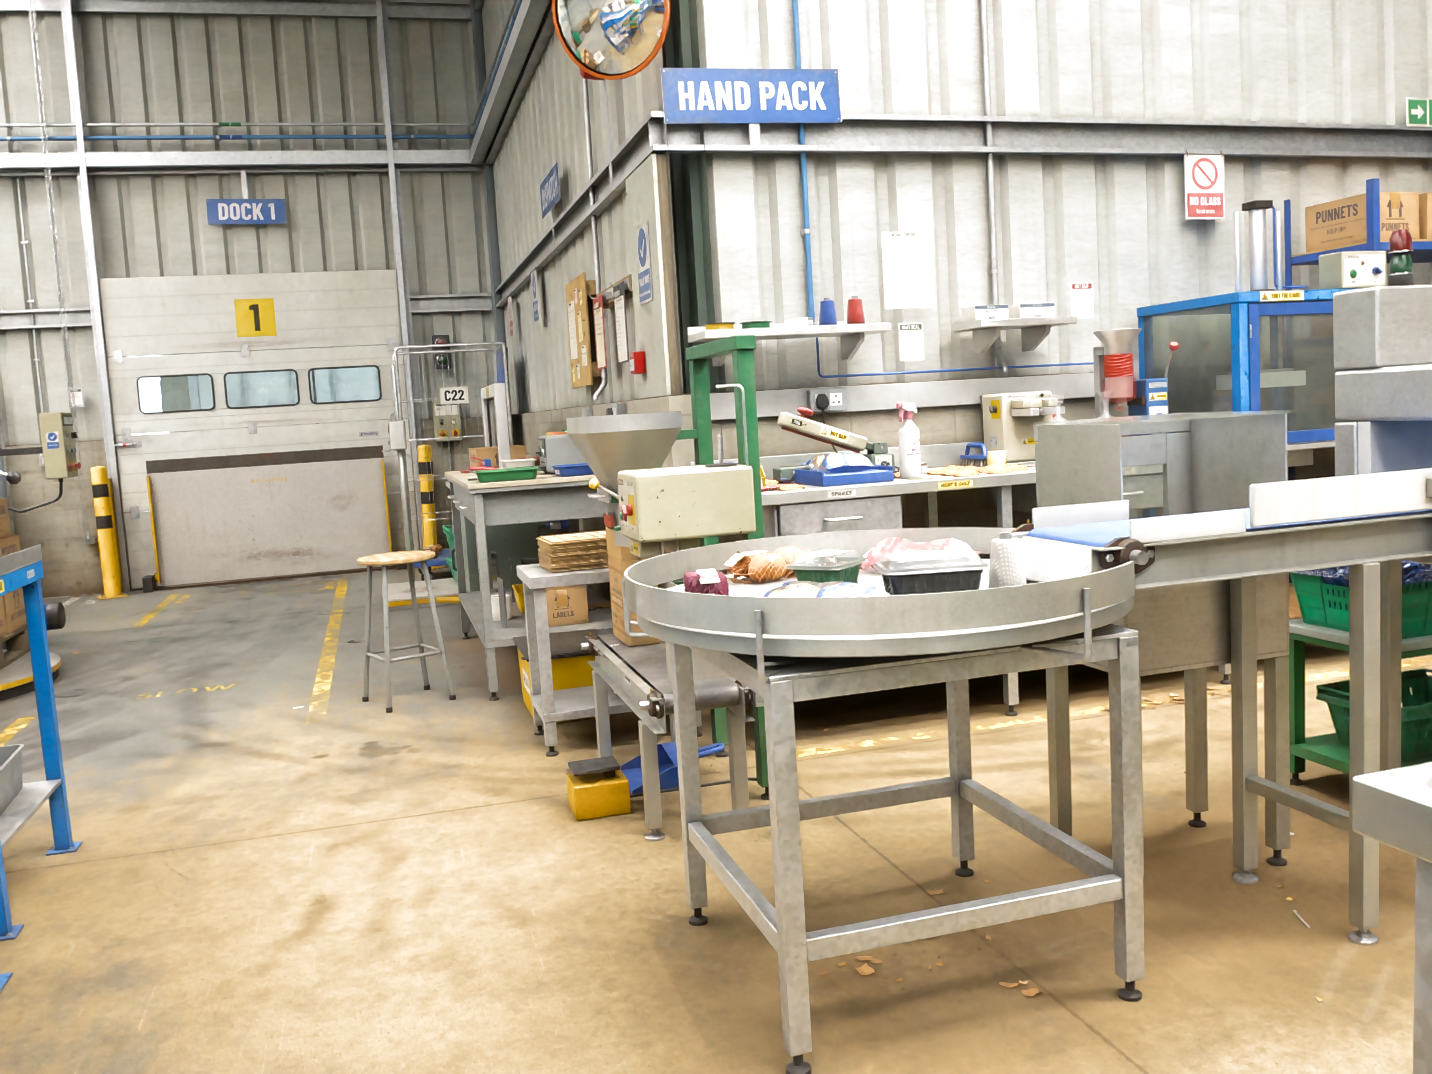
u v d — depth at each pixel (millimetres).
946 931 2085
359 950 2624
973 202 4818
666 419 3645
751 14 4529
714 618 1991
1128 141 4989
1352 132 5306
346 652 6225
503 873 3032
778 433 4602
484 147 9355
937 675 2039
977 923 2101
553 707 4057
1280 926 2467
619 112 5122
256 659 6173
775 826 1985
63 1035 2303
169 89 9332
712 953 2514
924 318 4799
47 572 9314
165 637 7031
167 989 2480
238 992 2451
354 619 7312
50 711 3336
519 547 6752
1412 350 2673
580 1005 2321
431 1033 2243
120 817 3660
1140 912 2190
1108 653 2131
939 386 4741
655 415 3635
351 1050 2196
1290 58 5222
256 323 9526
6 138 8921
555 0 4226
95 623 7776
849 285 4698
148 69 9303
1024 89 4842
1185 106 5059
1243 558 2241
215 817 3611
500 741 4301
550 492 4983
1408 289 2656
